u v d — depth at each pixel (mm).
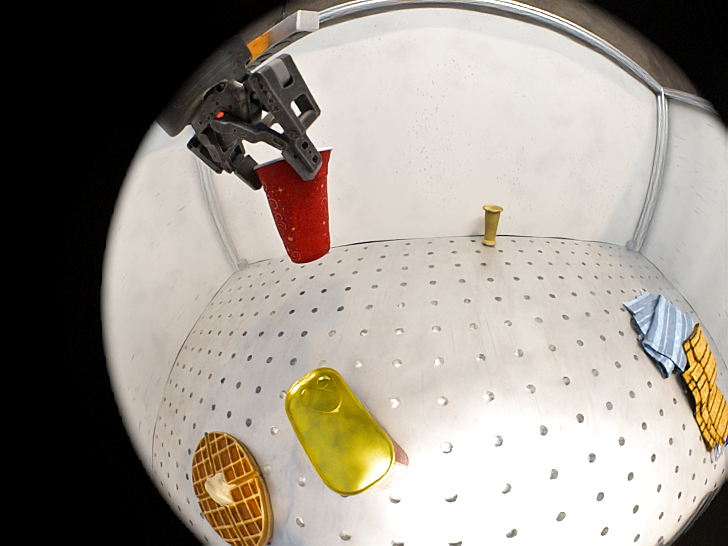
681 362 167
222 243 379
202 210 275
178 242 208
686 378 149
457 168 388
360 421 122
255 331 280
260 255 471
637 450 124
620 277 379
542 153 359
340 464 97
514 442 171
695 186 179
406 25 133
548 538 83
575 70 183
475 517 116
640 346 235
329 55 161
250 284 392
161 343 153
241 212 369
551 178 399
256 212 379
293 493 115
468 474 151
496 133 336
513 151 364
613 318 286
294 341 268
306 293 353
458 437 180
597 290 343
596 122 276
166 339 173
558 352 248
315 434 110
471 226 489
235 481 89
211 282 356
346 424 119
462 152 364
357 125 304
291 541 66
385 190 413
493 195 438
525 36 141
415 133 329
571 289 345
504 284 357
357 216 451
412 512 122
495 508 122
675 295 327
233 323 292
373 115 293
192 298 277
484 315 304
